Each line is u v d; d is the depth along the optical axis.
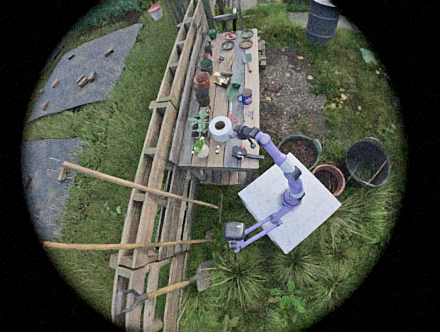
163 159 1.174
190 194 1.697
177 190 1.398
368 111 1.838
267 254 1.576
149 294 0.893
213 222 1.749
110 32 4.200
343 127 1.860
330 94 2.004
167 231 1.238
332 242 1.435
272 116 2.115
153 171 1.060
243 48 1.542
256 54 1.488
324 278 1.386
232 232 0.652
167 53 3.006
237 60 1.505
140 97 2.747
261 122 2.117
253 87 1.351
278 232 1.029
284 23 2.603
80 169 0.667
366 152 1.552
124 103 2.716
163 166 1.176
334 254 1.439
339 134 1.815
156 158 1.091
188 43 1.541
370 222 1.413
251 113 1.252
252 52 1.510
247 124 1.242
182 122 1.301
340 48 2.294
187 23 1.654
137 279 0.881
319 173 1.601
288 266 1.485
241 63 1.480
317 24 2.058
